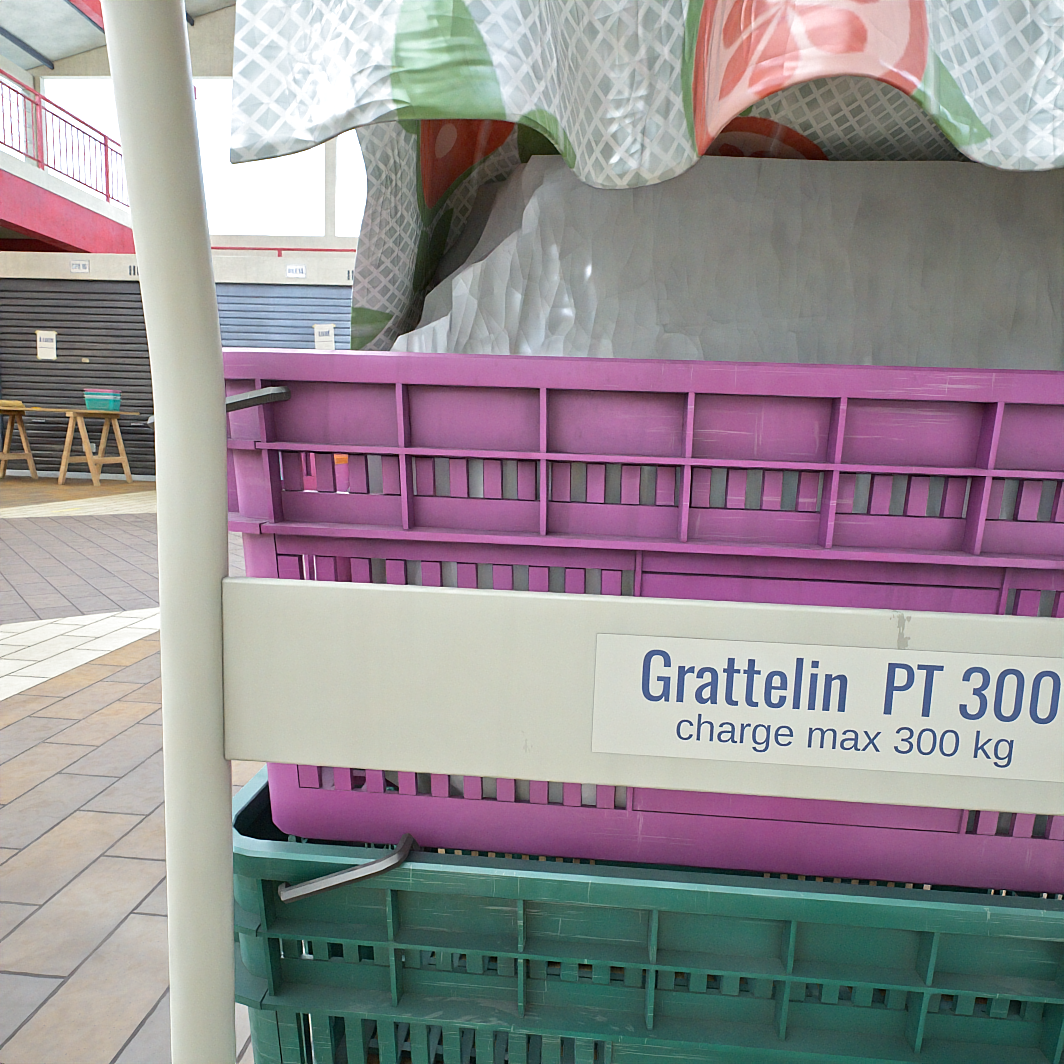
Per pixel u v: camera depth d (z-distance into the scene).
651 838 0.389
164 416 0.304
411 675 0.319
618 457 0.342
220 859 0.334
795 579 0.360
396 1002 0.388
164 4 0.264
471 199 0.441
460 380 0.342
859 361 0.363
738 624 0.307
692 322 0.364
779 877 0.750
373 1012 0.385
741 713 0.311
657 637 0.309
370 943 0.381
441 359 0.342
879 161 0.367
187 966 0.333
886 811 0.376
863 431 0.343
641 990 0.388
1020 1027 0.375
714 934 0.378
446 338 0.377
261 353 0.348
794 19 0.202
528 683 0.316
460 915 0.387
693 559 0.360
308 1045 0.511
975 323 0.366
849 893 0.362
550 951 0.378
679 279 0.368
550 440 0.354
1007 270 0.362
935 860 0.379
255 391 0.343
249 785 0.450
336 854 0.380
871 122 0.371
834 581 0.358
